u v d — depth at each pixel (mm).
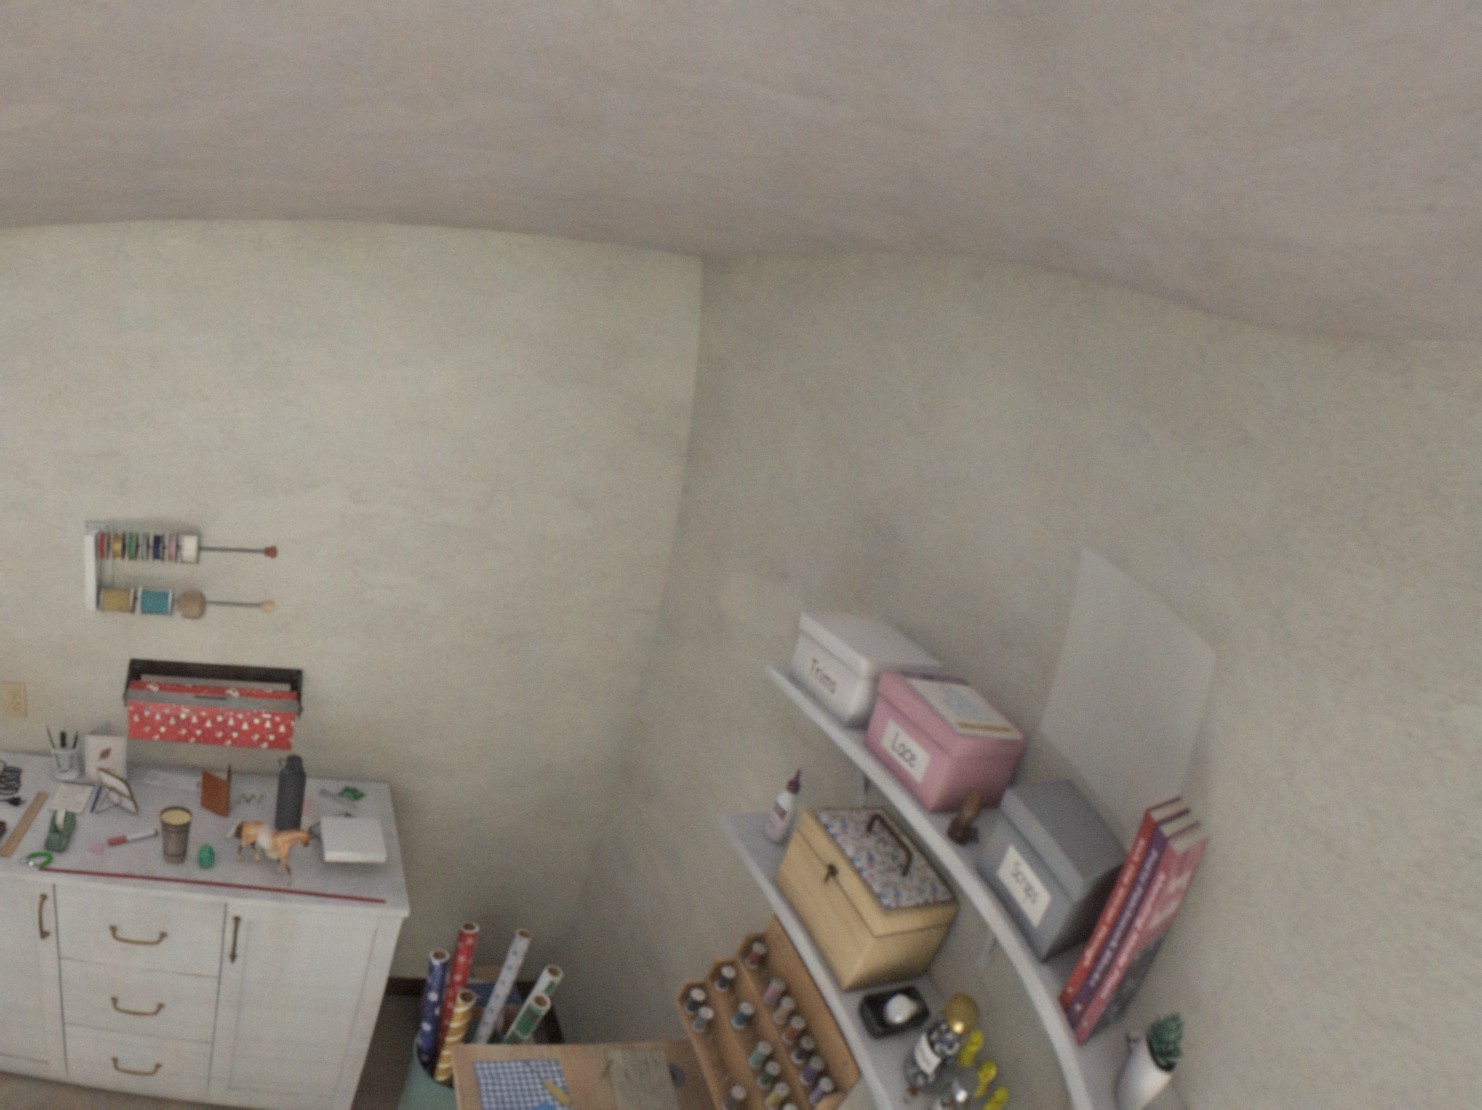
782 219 916
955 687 717
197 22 543
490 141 853
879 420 976
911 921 694
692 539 1744
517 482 1911
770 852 1072
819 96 402
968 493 745
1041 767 546
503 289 1751
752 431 1437
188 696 2191
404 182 1207
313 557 2107
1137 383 281
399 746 2246
